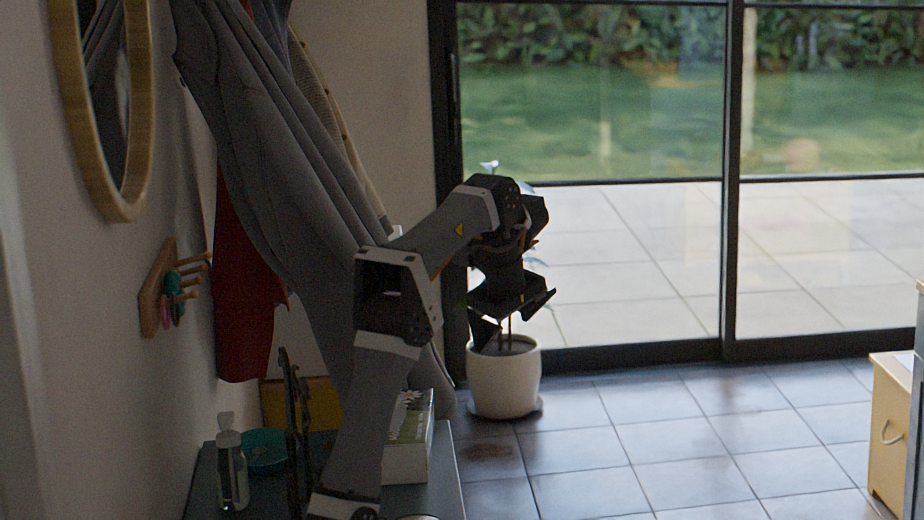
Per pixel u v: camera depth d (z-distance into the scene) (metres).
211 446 2.090
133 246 1.635
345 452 1.614
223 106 2.078
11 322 1.041
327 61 4.259
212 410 2.273
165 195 1.912
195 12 1.987
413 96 4.383
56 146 1.268
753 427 4.526
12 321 1.041
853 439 4.468
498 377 4.399
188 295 1.695
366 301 1.671
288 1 2.592
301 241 2.117
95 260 1.410
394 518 1.889
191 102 2.259
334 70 4.274
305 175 2.026
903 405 3.762
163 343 1.812
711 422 4.551
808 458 4.304
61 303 1.248
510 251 1.856
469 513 3.829
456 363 4.708
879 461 3.975
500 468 4.125
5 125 1.095
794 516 3.906
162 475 1.736
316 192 2.035
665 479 4.105
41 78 1.227
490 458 4.192
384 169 4.425
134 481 1.545
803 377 5.006
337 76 4.283
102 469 1.379
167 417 1.805
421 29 4.326
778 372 5.044
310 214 2.020
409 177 4.461
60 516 1.144
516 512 3.849
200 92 2.057
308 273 2.126
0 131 1.035
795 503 3.988
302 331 3.114
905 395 3.743
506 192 1.803
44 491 1.097
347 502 1.590
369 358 1.631
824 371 5.078
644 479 4.098
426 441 1.998
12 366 1.051
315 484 1.980
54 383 1.202
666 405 4.678
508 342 4.488
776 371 5.054
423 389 2.178
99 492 1.358
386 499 1.944
